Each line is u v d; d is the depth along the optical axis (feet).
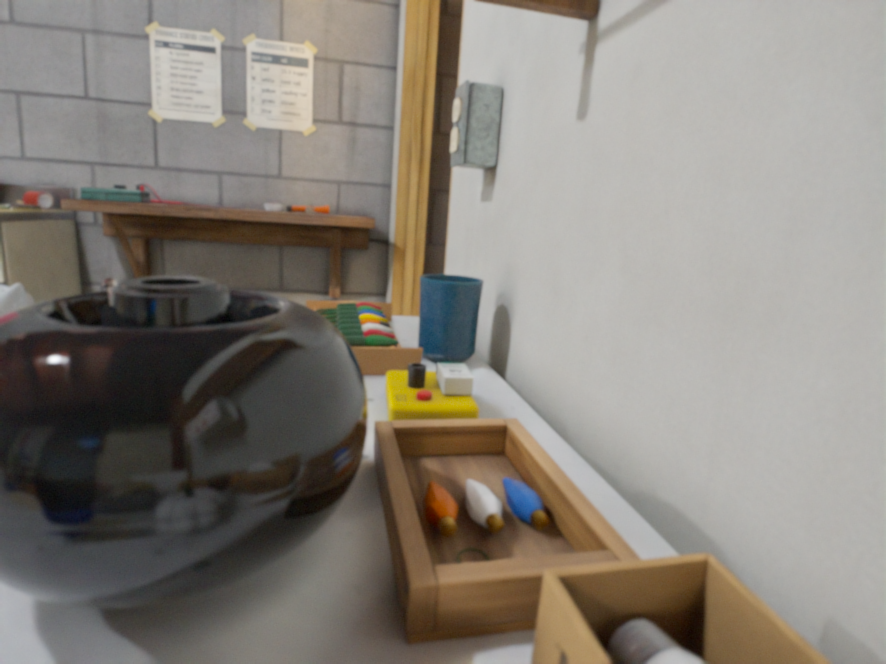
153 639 0.660
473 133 2.146
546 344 1.681
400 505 0.846
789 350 0.786
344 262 6.194
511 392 1.751
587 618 0.638
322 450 0.676
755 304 0.852
